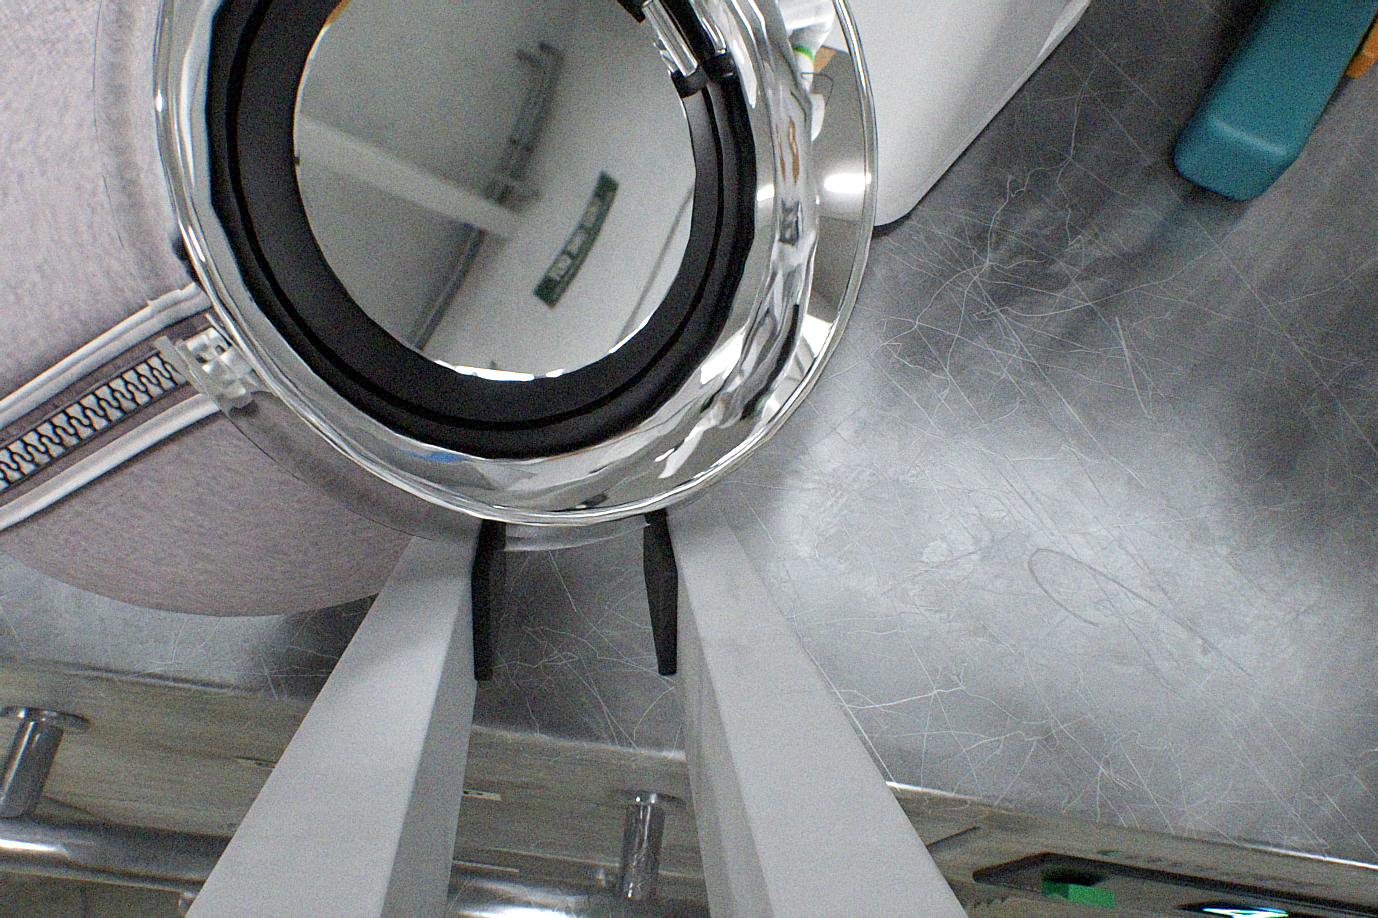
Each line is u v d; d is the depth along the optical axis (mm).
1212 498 422
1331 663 402
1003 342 440
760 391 145
